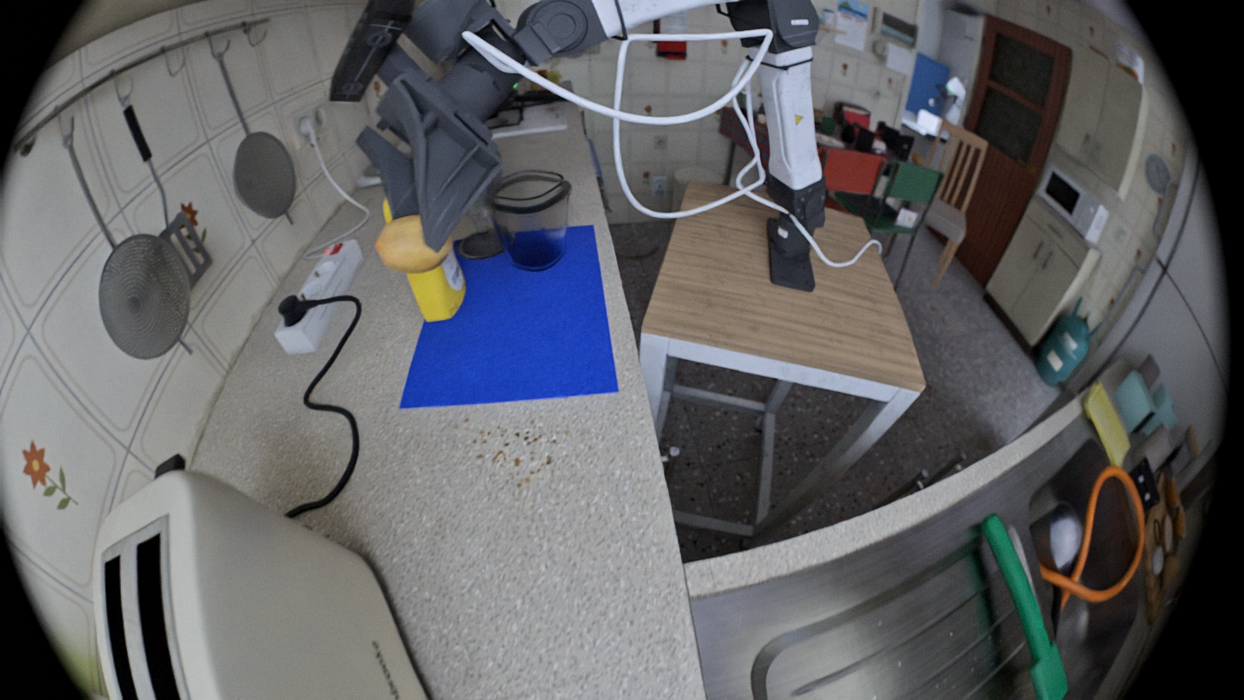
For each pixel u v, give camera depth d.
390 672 0.154
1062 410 0.287
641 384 0.368
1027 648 0.119
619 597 0.239
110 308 0.158
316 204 0.629
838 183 1.309
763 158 1.482
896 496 0.404
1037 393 1.271
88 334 0.132
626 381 0.371
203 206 0.321
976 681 0.127
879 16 1.216
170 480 0.095
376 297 0.477
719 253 0.582
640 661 0.206
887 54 1.357
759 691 0.182
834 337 0.455
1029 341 1.400
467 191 0.248
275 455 0.308
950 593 0.197
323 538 0.195
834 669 0.183
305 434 0.329
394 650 0.176
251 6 0.269
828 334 0.459
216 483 0.117
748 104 0.416
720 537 1.070
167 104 0.192
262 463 0.300
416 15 0.202
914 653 0.172
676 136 1.905
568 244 0.529
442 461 0.315
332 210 0.693
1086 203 0.765
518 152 0.831
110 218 0.150
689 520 0.987
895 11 1.198
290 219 0.464
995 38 1.005
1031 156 1.166
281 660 0.084
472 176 0.249
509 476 0.307
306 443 0.321
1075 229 0.932
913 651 0.174
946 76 2.223
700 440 1.308
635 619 0.228
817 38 1.432
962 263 2.090
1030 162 1.193
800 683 0.182
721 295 0.513
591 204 0.620
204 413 0.330
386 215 0.333
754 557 0.252
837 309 0.492
